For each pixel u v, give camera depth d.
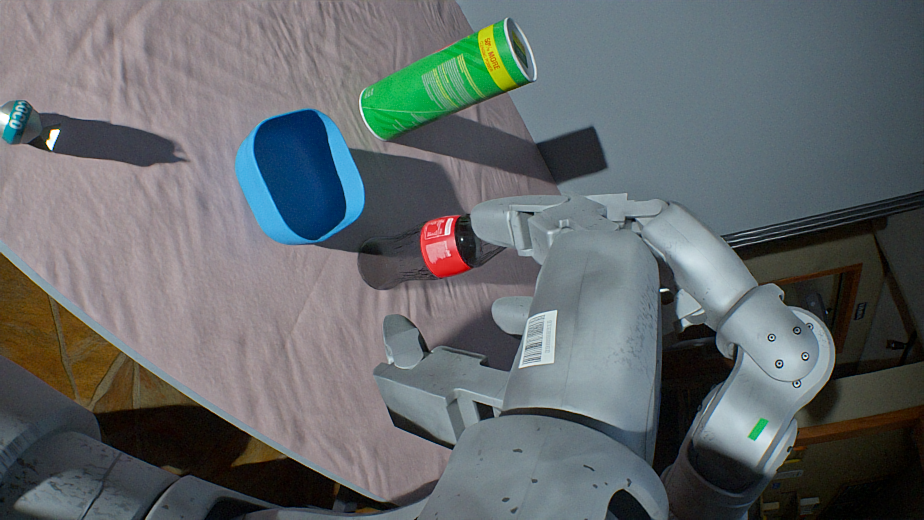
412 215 0.505
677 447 1.388
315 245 0.373
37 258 0.187
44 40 0.195
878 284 2.768
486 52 0.380
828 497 3.419
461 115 0.666
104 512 0.062
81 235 0.211
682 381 4.439
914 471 2.469
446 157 0.599
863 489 3.065
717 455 0.215
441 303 0.520
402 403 0.152
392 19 0.550
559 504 0.074
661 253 0.265
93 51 0.224
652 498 0.083
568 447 0.086
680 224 0.259
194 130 0.289
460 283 0.565
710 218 0.981
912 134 0.661
